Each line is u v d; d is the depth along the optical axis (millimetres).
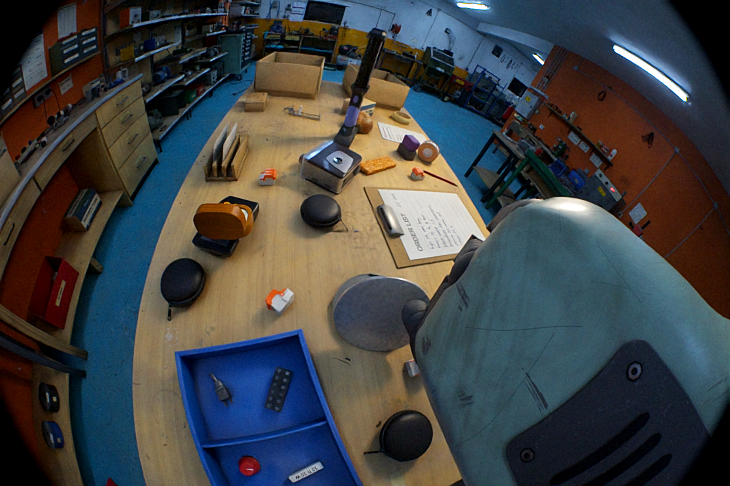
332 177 446
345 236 421
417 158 695
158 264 272
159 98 1311
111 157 717
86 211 648
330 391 263
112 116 599
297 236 390
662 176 1034
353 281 361
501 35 3213
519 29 2570
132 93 702
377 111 870
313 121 659
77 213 562
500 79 5334
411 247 447
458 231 526
